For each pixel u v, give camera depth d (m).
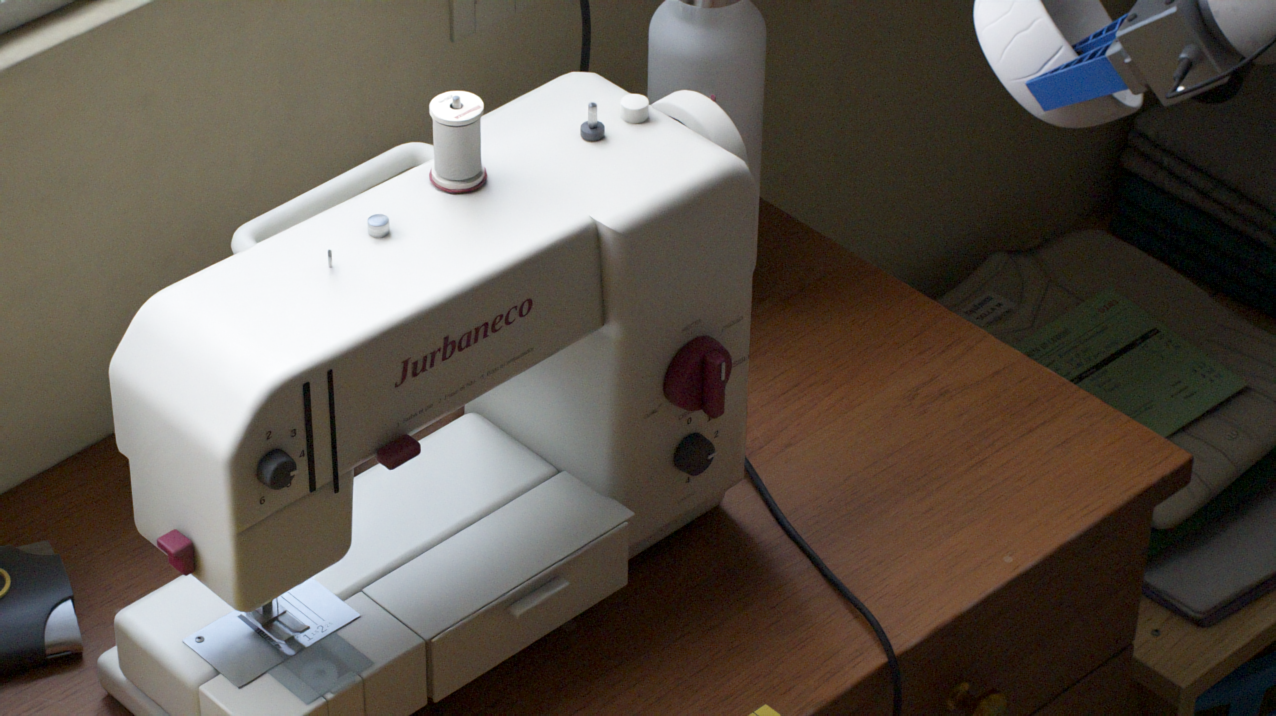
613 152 1.867
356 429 1.766
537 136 1.881
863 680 1.932
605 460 1.925
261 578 1.776
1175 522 2.414
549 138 1.879
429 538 1.917
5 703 1.934
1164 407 2.482
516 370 1.834
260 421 1.711
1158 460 2.072
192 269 2.105
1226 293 2.701
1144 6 1.822
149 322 1.760
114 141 2.007
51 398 2.076
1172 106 2.726
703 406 1.916
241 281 1.775
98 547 2.037
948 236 2.672
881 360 2.157
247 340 1.734
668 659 1.947
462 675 1.884
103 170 2.012
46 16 1.965
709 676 1.935
